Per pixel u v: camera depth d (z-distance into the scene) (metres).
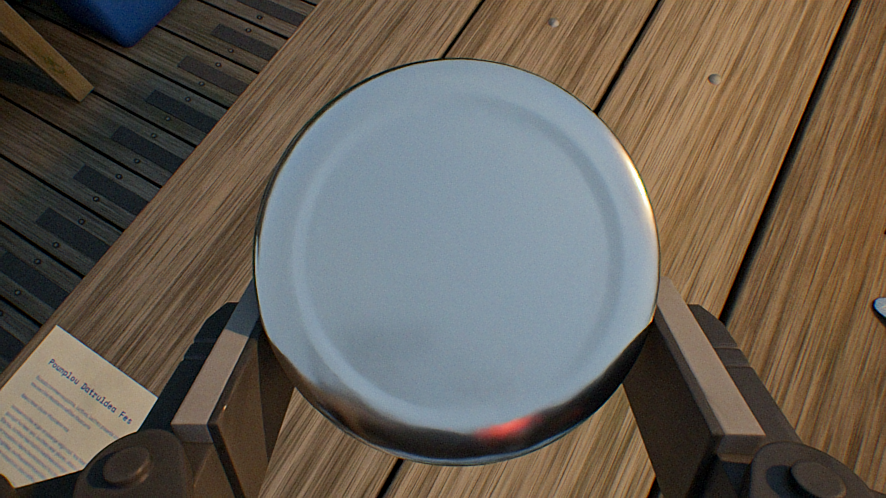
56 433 0.372
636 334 0.084
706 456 0.069
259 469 0.085
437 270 0.084
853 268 0.370
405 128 0.086
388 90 0.086
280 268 0.083
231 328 0.087
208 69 1.488
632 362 0.084
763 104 0.428
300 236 0.084
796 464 0.060
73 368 0.390
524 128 0.086
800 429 0.333
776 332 0.357
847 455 0.325
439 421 0.082
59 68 1.390
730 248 0.383
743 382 0.079
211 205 0.436
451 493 0.335
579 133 0.086
